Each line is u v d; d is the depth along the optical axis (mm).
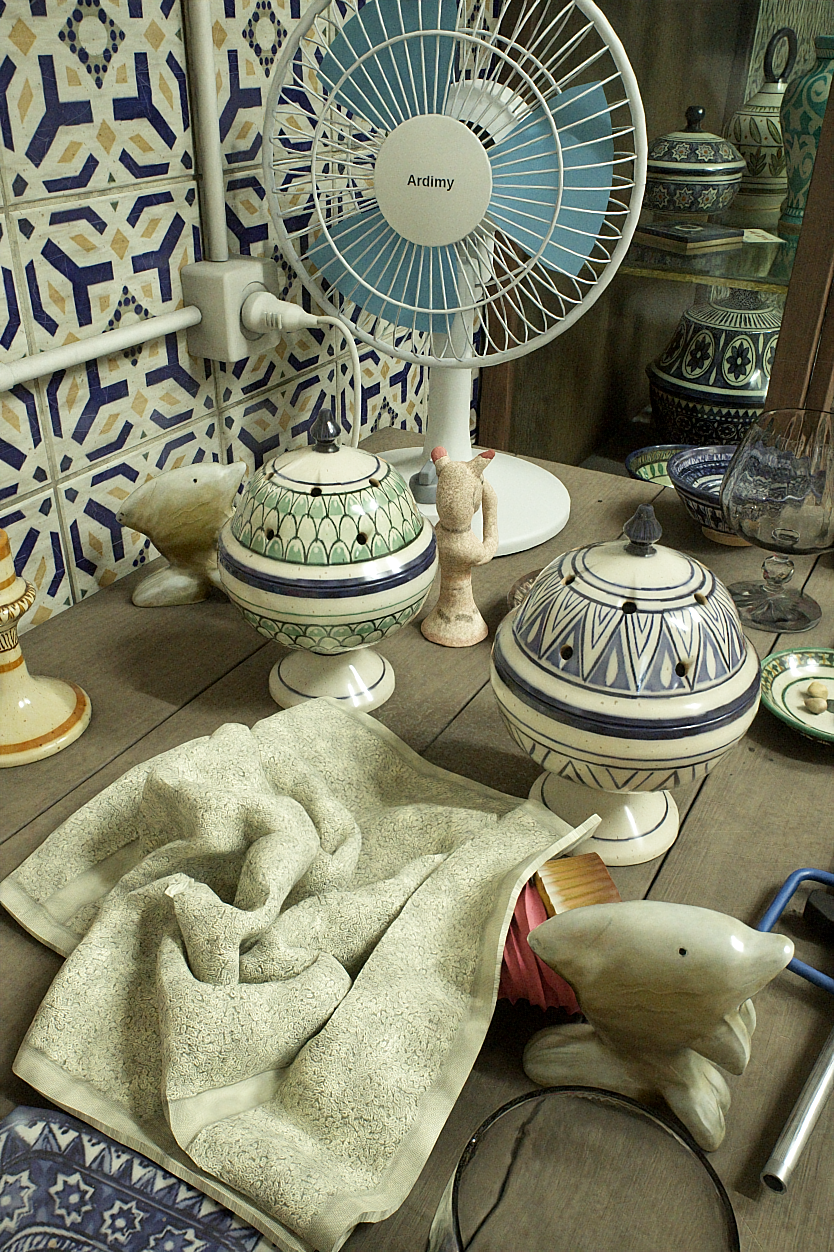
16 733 578
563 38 1145
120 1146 375
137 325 702
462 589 682
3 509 663
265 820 441
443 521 654
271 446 896
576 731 453
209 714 620
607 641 447
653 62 1405
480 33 707
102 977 420
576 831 445
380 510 556
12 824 535
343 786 544
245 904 426
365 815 535
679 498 909
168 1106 368
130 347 720
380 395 1038
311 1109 378
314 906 439
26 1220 353
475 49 1022
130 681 648
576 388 1485
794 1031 436
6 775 568
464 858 461
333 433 560
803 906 496
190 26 684
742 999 350
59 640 688
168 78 687
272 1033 385
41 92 606
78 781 565
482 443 1264
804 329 1028
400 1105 374
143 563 791
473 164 670
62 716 595
